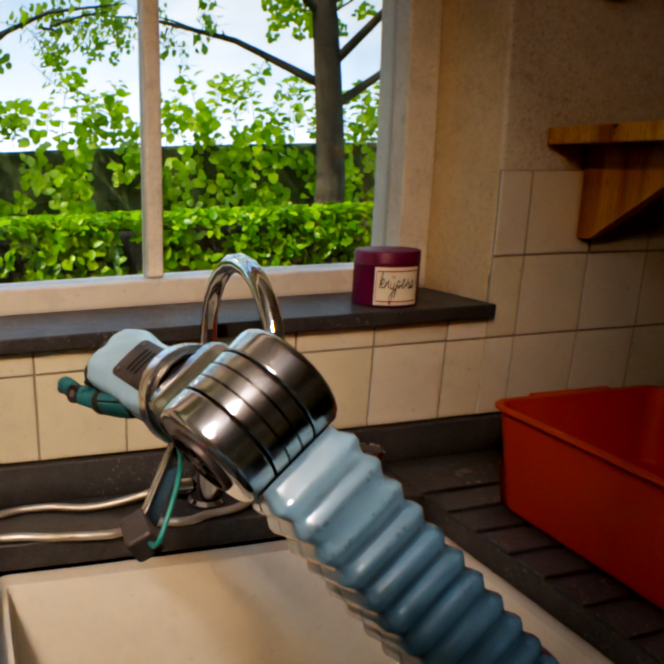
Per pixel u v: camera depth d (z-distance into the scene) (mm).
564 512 793
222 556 922
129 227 3469
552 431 782
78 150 12632
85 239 3259
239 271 760
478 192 1040
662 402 914
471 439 1099
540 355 1087
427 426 1078
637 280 1075
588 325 1085
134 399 444
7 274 3265
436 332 1044
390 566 326
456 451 1101
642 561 681
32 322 1034
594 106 981
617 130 857
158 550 389
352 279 1176
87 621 912
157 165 1094
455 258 1112
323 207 3480
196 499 973
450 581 325
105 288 1116
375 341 1032
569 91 968
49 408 984
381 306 1029
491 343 1064
